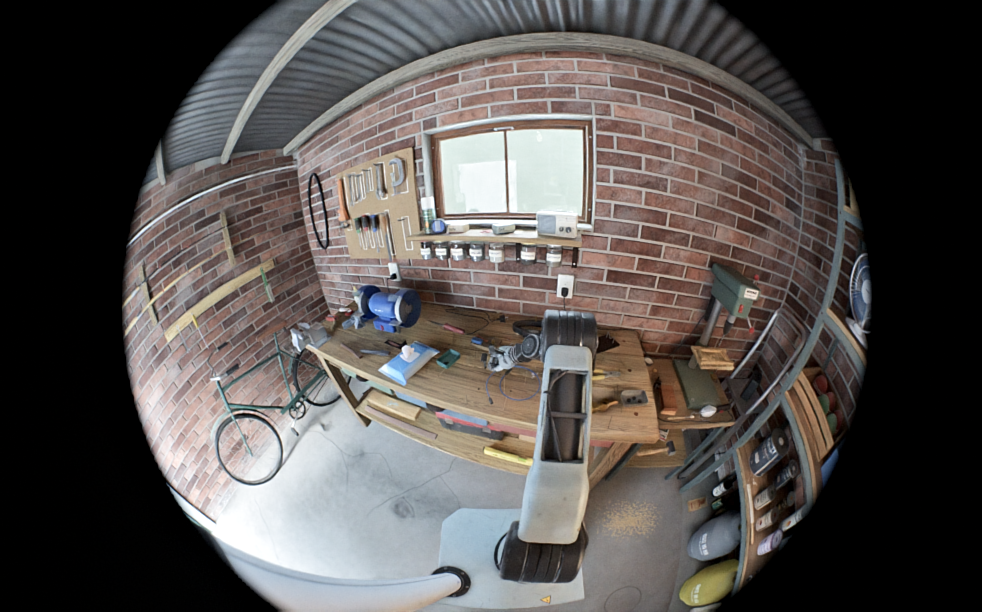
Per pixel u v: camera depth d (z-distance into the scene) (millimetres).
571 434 294
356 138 982
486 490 1115
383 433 1455
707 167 577
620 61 480
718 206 635
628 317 1031
